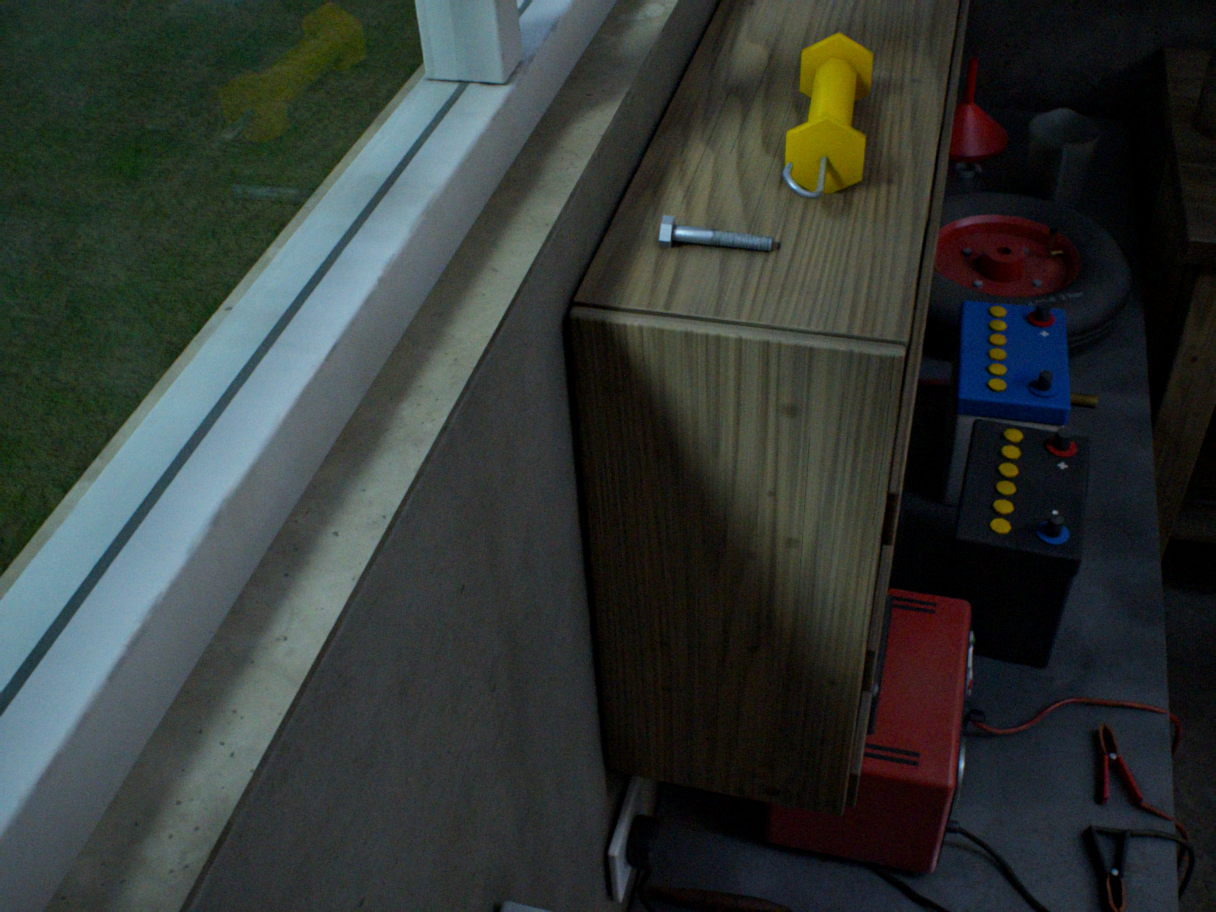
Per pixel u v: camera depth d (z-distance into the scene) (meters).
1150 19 2.258
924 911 1.223
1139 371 1.812
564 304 0.735
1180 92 2.142
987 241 1.985
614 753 1.011
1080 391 1.786
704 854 1.281
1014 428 1.460
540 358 0.704
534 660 0.779
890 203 0.796
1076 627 1.473
